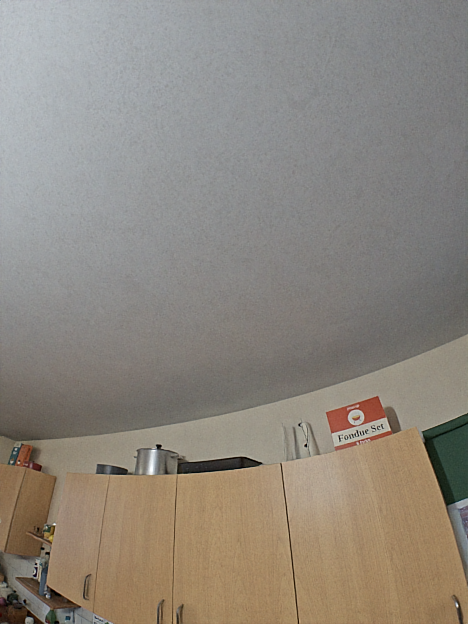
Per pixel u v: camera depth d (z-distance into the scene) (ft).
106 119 1.231
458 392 2.785
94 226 1.784
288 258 2.117
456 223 1.809
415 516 1.588
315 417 3.740
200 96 1.198
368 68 1.031
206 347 2.991
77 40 0.835
